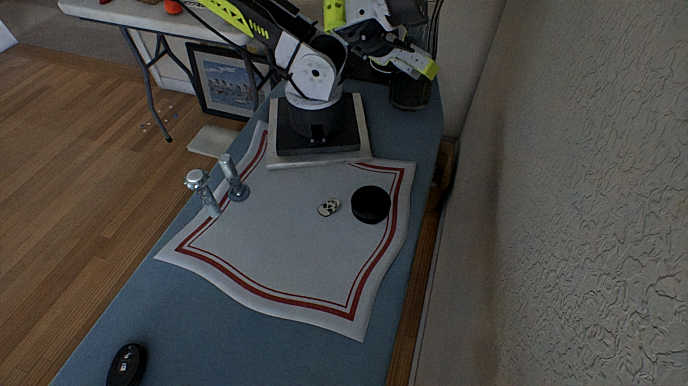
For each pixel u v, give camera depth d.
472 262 0.681
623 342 0.204
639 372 0.186
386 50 0.499
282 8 0.483
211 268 0.464
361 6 0.419
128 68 2.295
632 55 0.275
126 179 1.704
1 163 1.774
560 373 0.263
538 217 0.389
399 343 1.227
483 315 0.510
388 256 0.475
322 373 0.386
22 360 1.197
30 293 1.345
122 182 1.692
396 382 1.152
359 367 0.390
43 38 2.551
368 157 0.575
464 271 0.738
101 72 2.269
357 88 0.714
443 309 0.889
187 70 1.851
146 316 0.426
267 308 0.431
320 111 0.541
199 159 1.786
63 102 2.082
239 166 0.579
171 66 2.013
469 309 0.607
